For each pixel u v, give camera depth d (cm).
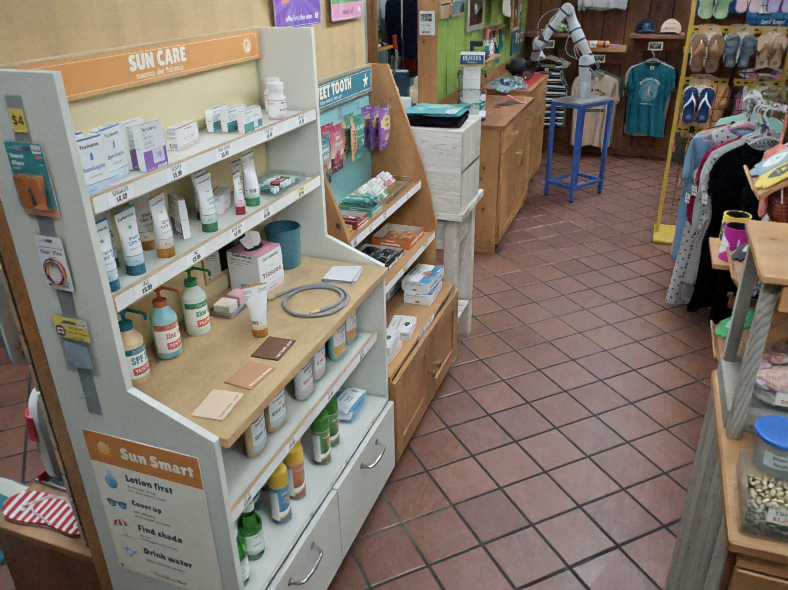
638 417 285.1
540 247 460.0
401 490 247.3
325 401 188.7
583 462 259.7
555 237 476.6
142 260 139.8
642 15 622.4
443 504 240.5
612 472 254.4
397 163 284.5
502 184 433.9
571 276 416.4
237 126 174.3
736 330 158.3
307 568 181.1
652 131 640.5
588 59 513.3
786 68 407.0
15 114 114.0
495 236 446.5
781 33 390.4
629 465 257.8
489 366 323.7
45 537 173.2
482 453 265.8
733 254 187.3
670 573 193.8
